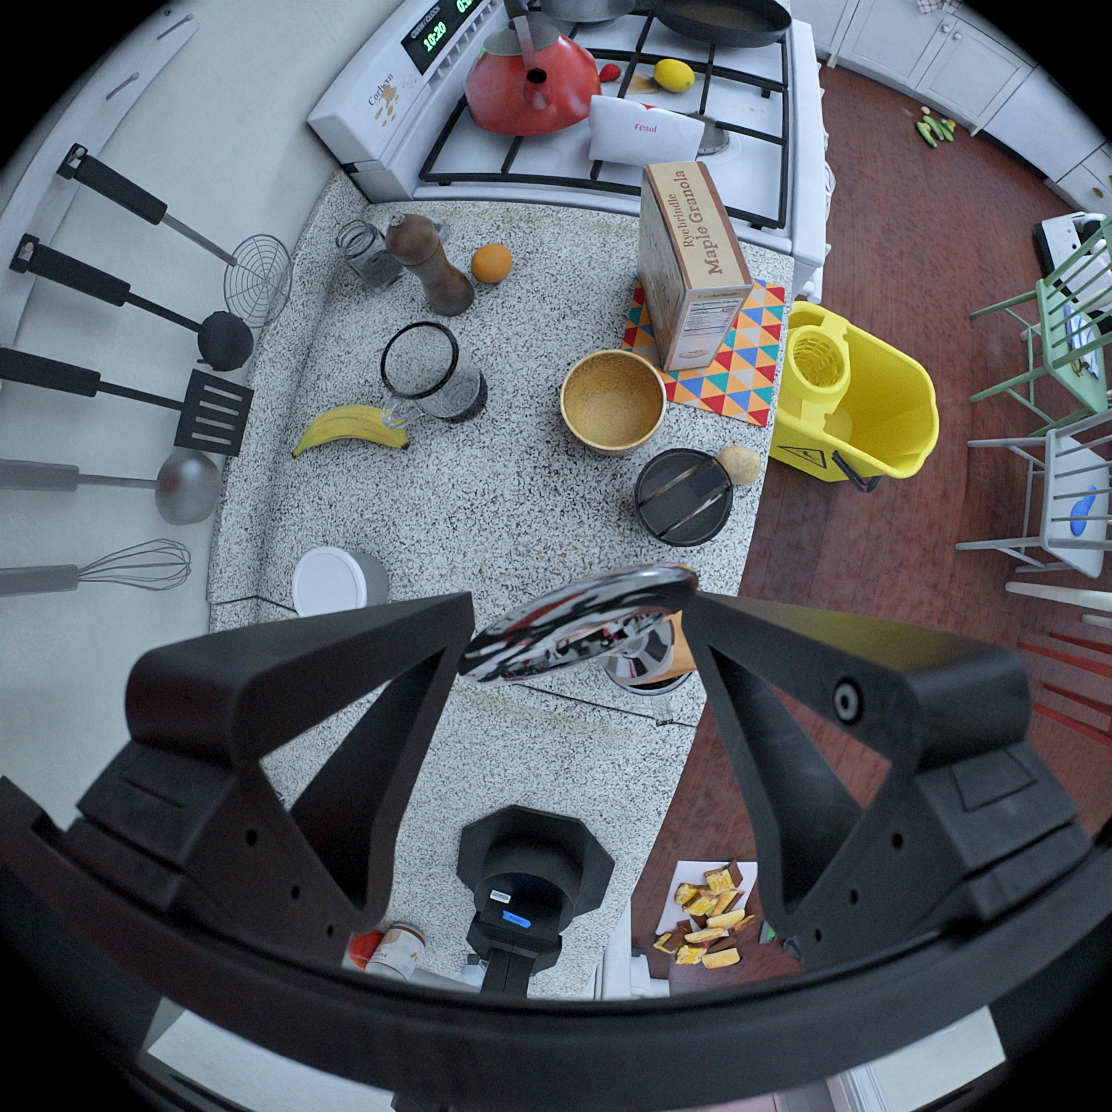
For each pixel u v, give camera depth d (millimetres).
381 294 525
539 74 354
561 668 110
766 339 479
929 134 1139
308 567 465
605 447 426
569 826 527
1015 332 1193
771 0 346
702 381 490
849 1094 726
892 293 1264
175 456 352
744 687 84
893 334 1278
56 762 243
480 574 530
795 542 1365
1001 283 1180
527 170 508
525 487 520
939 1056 736
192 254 304
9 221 89
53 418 218
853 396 1204
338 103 322
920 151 1164
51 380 182
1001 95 690
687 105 475
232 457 463
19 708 204
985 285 1196
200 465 368
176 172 228
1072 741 1234
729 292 308
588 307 501
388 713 81
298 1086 275
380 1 280
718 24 406
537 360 511
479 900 469
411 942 536
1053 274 713
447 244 513
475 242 509
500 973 316
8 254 104
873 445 1157
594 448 439
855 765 1375
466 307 508
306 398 543
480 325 515
